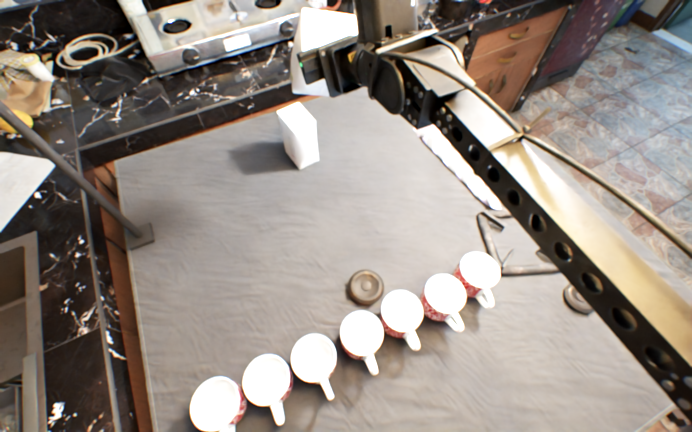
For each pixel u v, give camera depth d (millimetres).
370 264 821
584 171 245
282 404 660
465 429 639
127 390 715
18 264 879
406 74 326
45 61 1238
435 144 1019
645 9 2746
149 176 966
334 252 838
